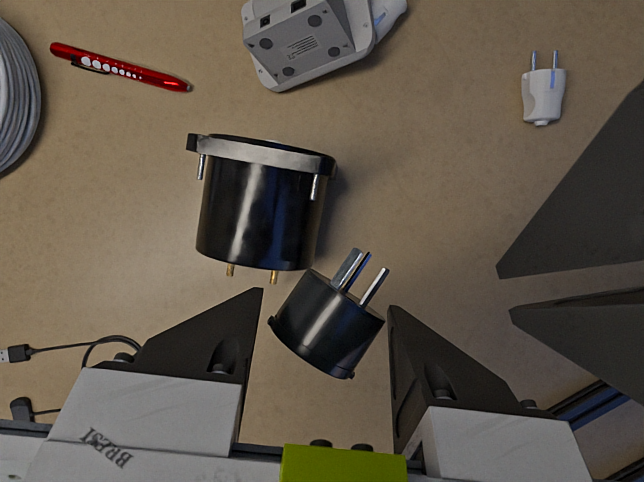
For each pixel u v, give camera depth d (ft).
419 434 0.438
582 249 0.330
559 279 1.412
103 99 1.430
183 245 1.440
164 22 1.416
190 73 1.419
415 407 0.469
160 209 1.438
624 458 1.427
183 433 0.366
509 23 1.387
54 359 1.466
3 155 1.342
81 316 1.458
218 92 1.419
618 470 1.429
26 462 0.362
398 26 1.396
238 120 1.421
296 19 1.134
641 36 1.378
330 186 1.421
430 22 1.393
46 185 1.445
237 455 0.412
